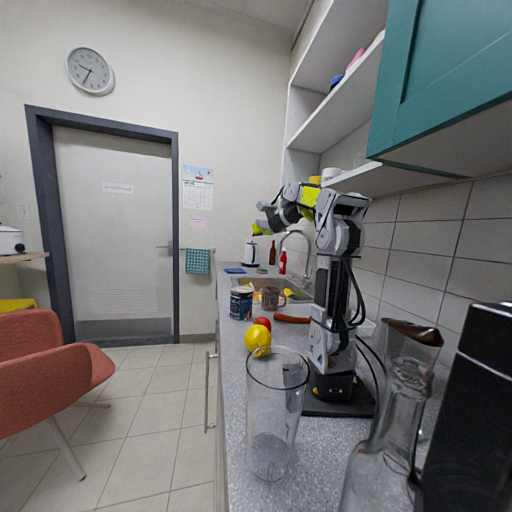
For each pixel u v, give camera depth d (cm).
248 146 184.5
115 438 111.3
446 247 54.3
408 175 51.8
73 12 139.7
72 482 91.4
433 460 17.5
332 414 35.9
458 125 28.8
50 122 156.1
